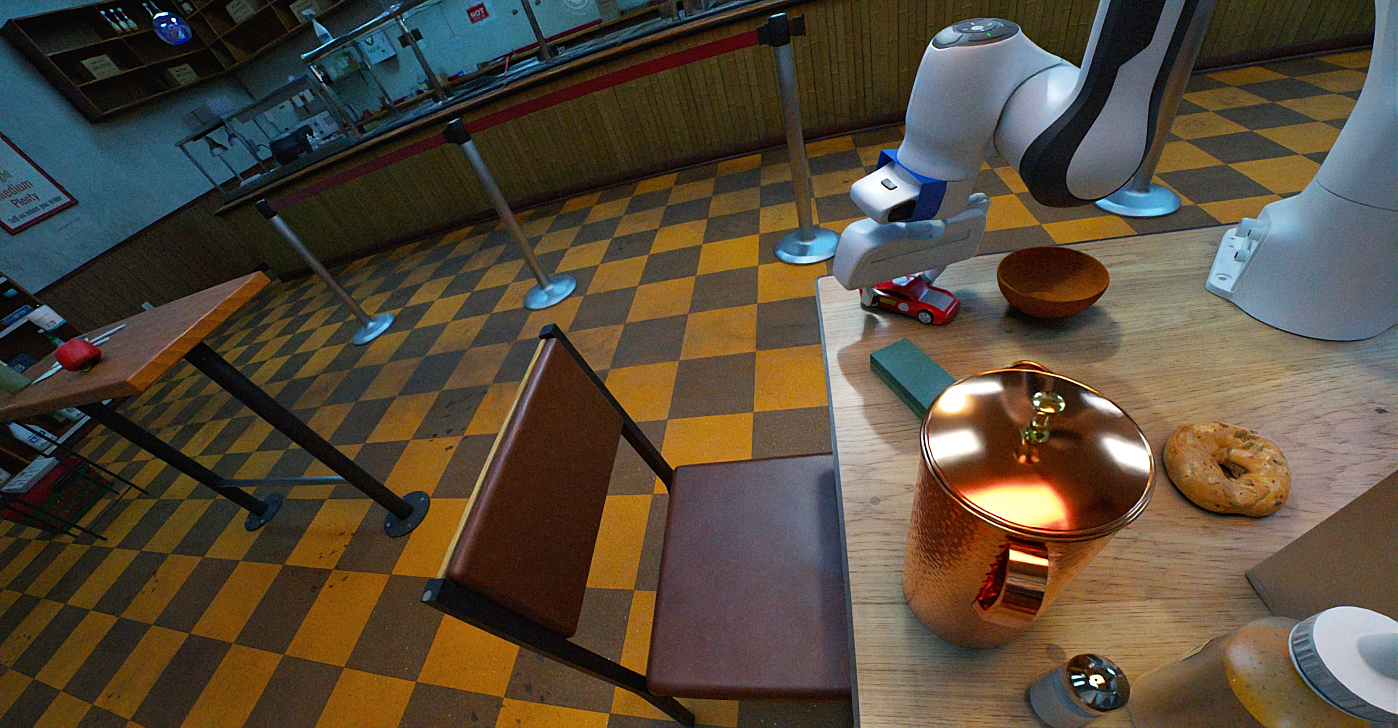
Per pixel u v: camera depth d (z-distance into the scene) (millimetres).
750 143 3132
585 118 3142
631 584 1255
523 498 521
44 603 1964
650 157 3301
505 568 472
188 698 1363
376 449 2021
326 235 4132
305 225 4070
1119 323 502
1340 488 324
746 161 3116
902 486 449
